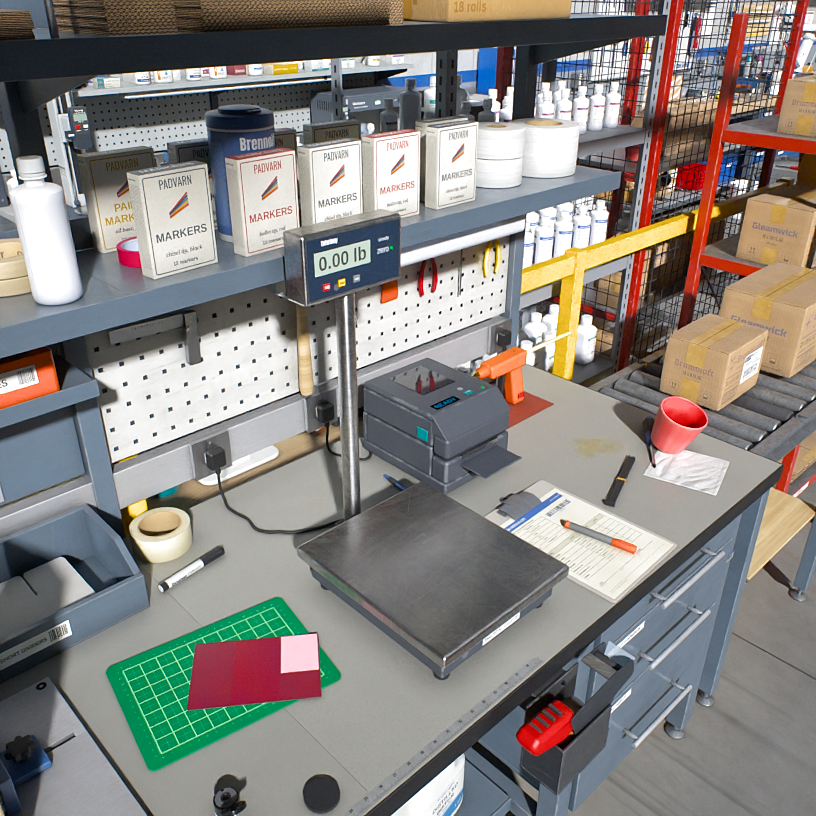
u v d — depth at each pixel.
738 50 2.490
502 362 1.877
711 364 1.951
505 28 1.302
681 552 1.486
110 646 1.267
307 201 1.295
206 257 1.193
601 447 1.817
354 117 4.325
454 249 1.564
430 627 1.188
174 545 1.447
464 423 1.614
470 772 1.824
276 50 1.030
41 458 1.363
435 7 1.320
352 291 1.245
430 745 1.103
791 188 2.794
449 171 1.485
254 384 1.630
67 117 3.271
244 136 1.220
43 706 1.149
